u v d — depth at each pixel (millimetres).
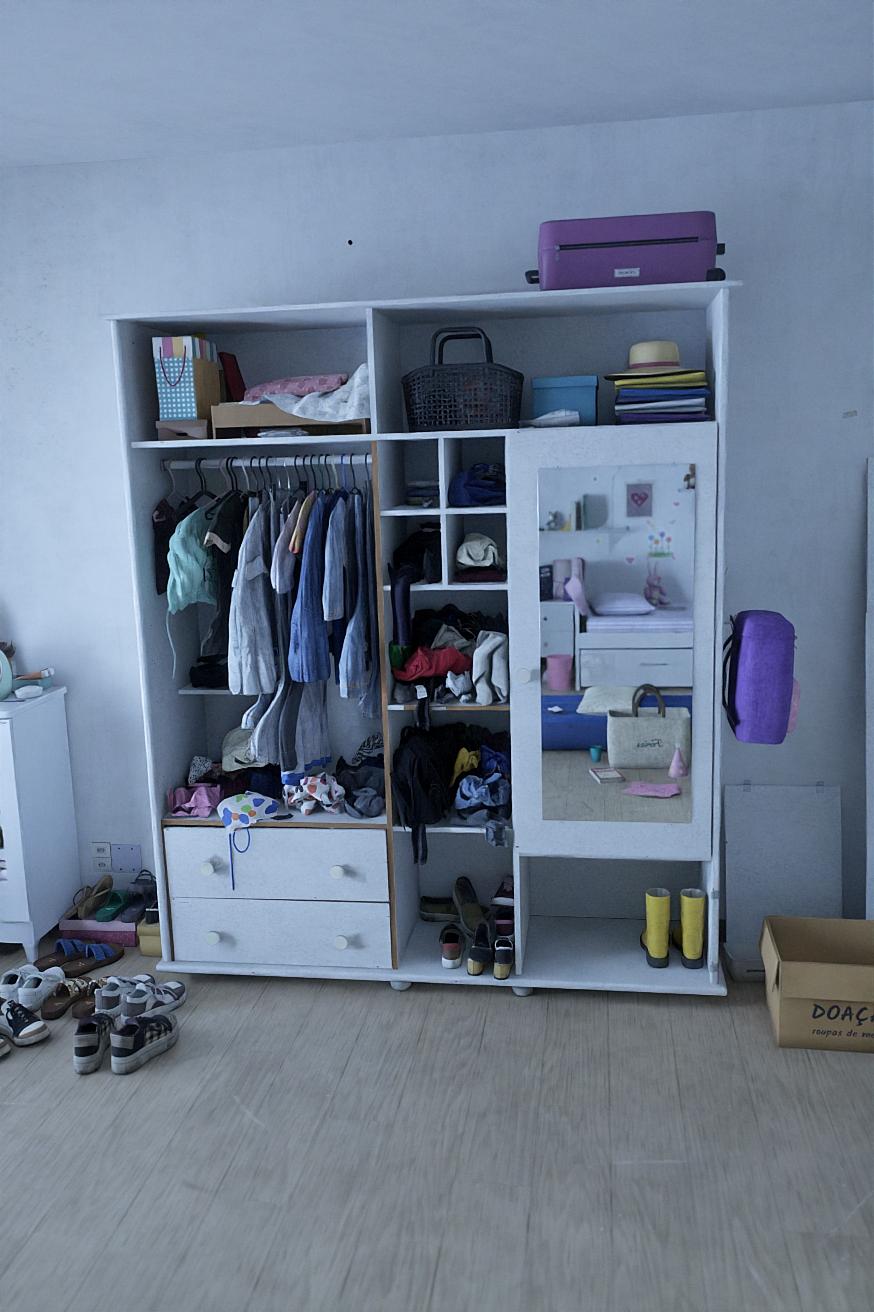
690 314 3549
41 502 4014
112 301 3839
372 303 3200
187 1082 3150
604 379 3625
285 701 3645
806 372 3544
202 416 3483
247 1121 2955
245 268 3750
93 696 4124
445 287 3663
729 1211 2555
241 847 3611
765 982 3505
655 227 3150
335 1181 2701
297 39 2727
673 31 2759
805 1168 2698
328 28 2664
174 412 3443
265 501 3578
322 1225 2550
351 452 3794
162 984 3742
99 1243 2519
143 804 4174
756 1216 2537
